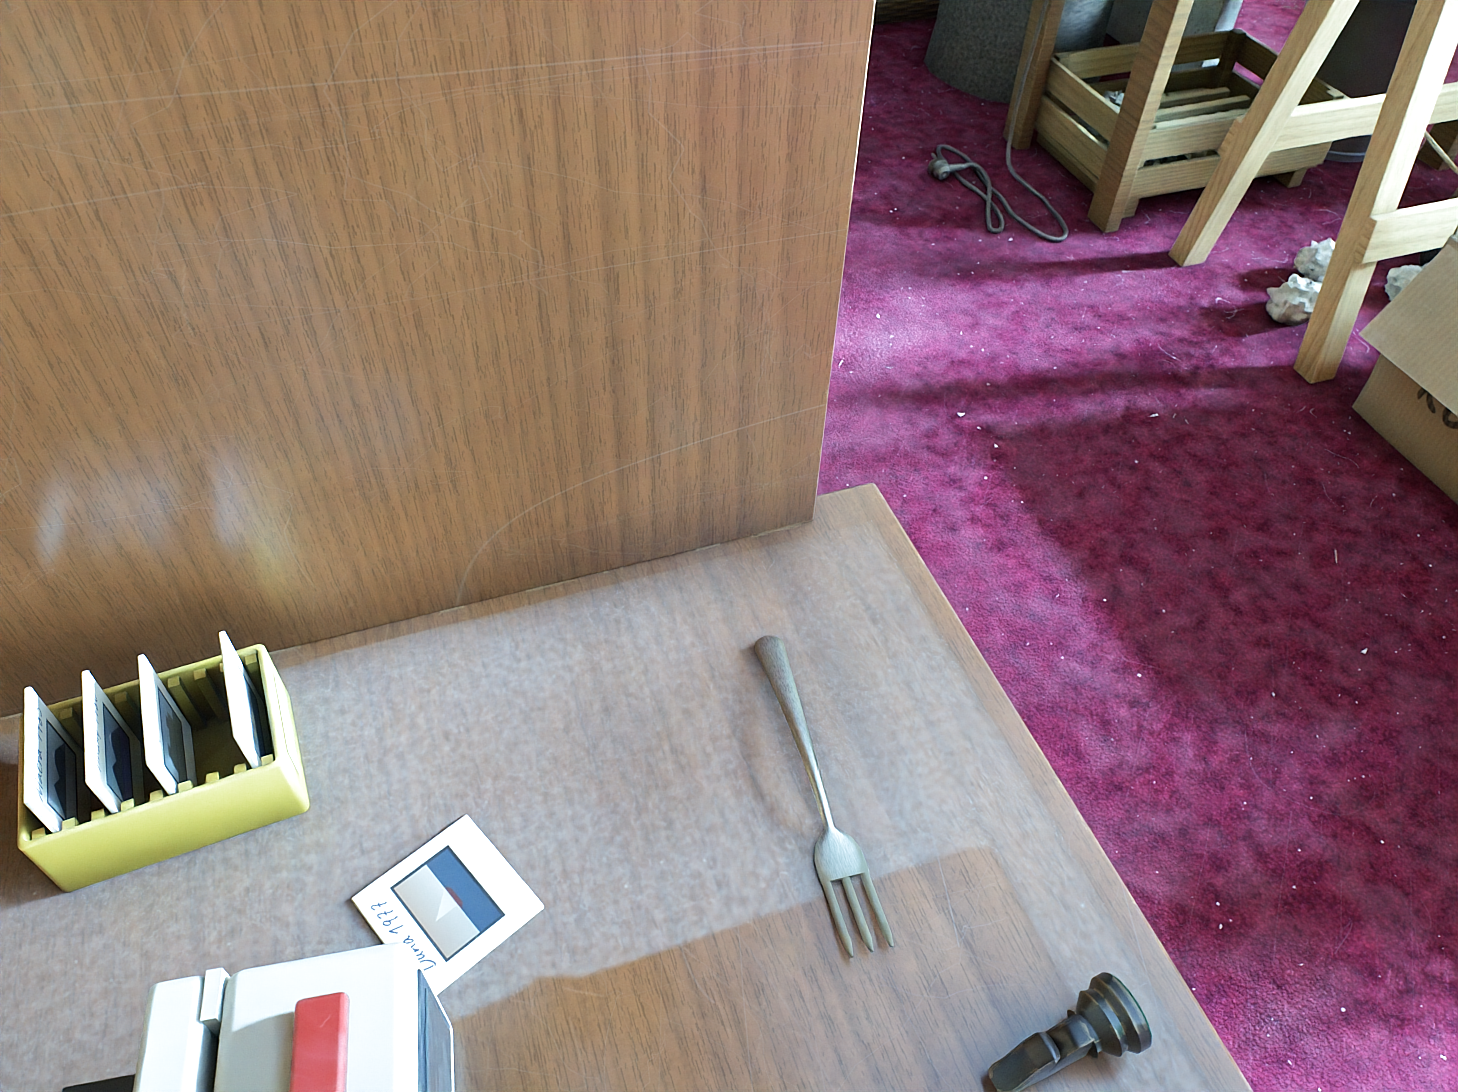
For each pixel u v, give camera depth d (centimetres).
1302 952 89.3
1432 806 98.9
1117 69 178.1
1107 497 125.1
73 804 39.0
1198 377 140.6
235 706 38.1
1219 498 125.5
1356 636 112.1
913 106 190.5
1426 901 92.6
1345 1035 84.9
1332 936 90.3
